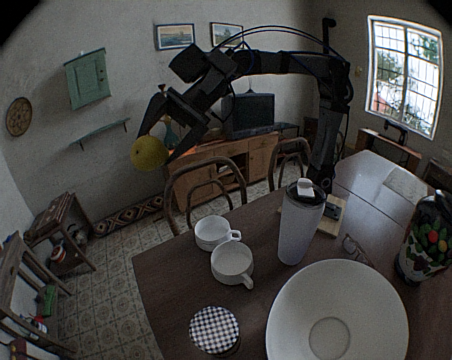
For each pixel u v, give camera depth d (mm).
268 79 1855
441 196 195
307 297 308
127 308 1006
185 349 272
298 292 306
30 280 678
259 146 1790
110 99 1099
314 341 260
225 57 186
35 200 993
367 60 1288
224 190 733
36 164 875
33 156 818
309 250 445
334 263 309
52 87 647
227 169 1844
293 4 1178
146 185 1795
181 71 254
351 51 1396
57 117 840
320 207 293
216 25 1127
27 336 375
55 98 729
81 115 999
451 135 754
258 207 596
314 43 1767
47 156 936
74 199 1287
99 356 680
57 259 1057
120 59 922
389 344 175
